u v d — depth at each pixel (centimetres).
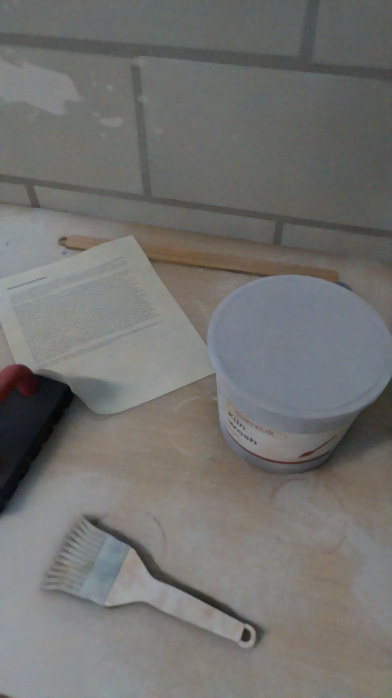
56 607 39.5
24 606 39.5
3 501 44.2
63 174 70.1
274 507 44.7
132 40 53.4
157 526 43.6
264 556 41.9
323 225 65.9
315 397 36.4
